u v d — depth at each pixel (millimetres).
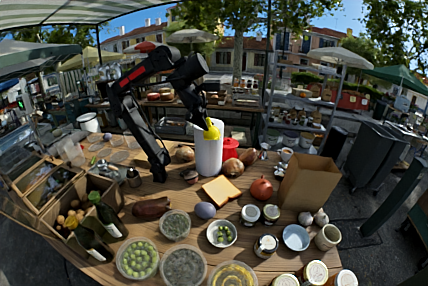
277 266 320
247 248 378
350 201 1333
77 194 435
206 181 634
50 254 761
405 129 1439
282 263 325
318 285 203
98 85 2432
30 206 291
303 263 312
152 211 447
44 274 585
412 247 546
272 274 302
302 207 465
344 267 748
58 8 905
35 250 722
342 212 1232
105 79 2322
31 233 845
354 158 1467
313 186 411
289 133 2156
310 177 401
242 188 597
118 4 1466
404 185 610
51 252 781
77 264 278
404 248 599
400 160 1570
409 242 612
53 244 302
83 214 379
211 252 372
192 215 486
